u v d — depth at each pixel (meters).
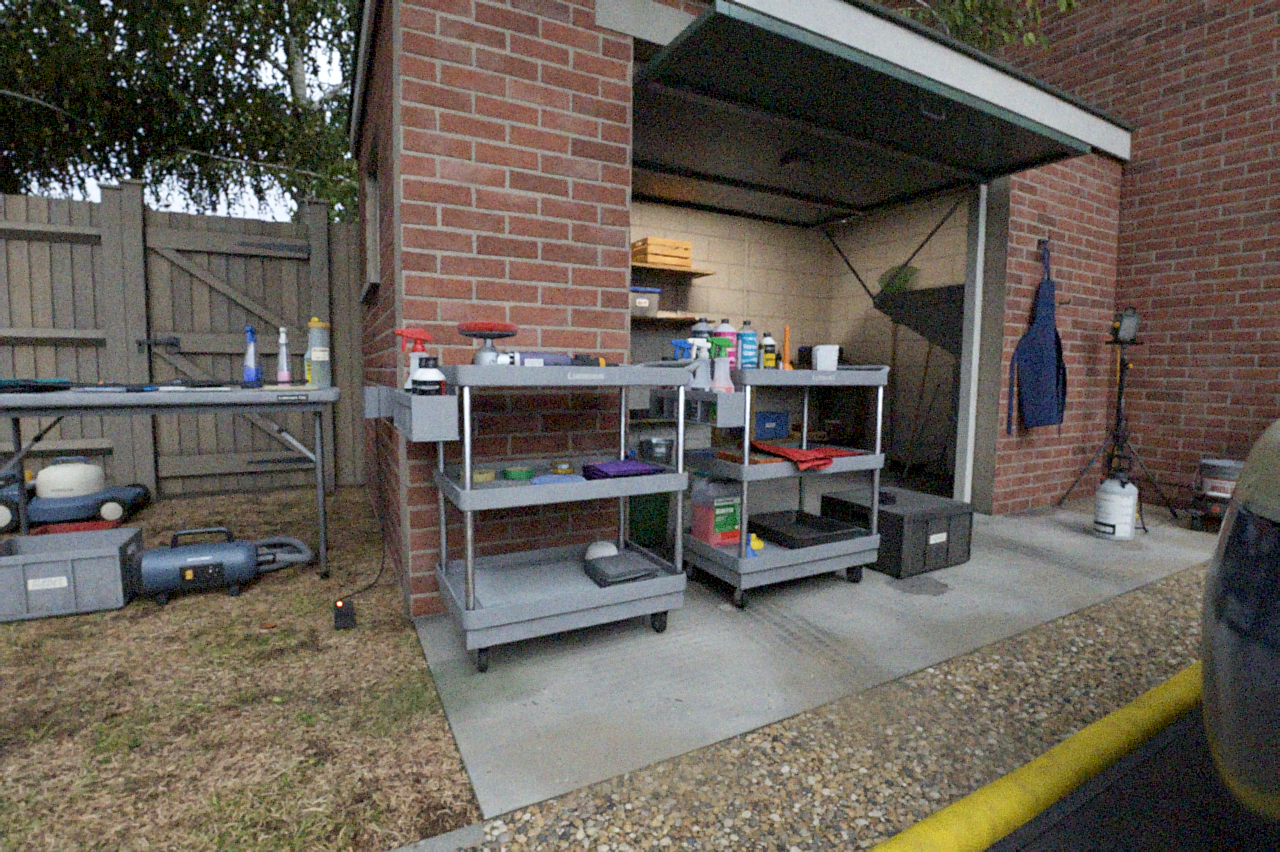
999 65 3.055
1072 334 3.725
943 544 2.495
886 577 2.409
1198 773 1.178
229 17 3.800
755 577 2.022
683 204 4.027
